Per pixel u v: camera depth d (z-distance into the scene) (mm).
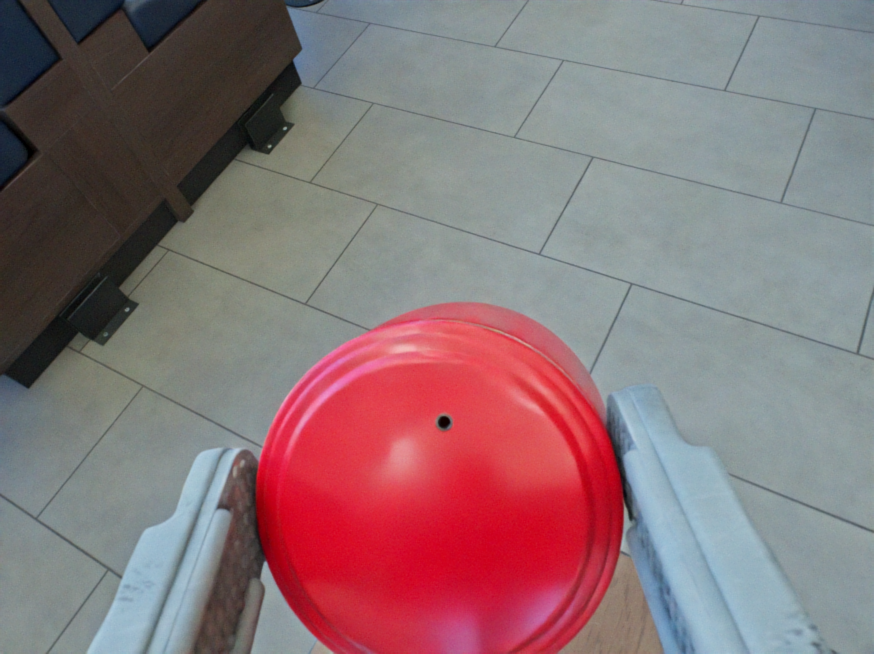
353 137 1678
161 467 1251
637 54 1683
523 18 1839
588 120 1581
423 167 1580
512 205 1472
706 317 1246
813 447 1086
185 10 1410
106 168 1369
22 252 1270
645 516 119
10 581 1173
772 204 1364
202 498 139
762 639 93
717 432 1124
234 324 1410
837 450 1077
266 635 1057
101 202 1385
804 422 1110
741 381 1166
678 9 1756
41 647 1102
